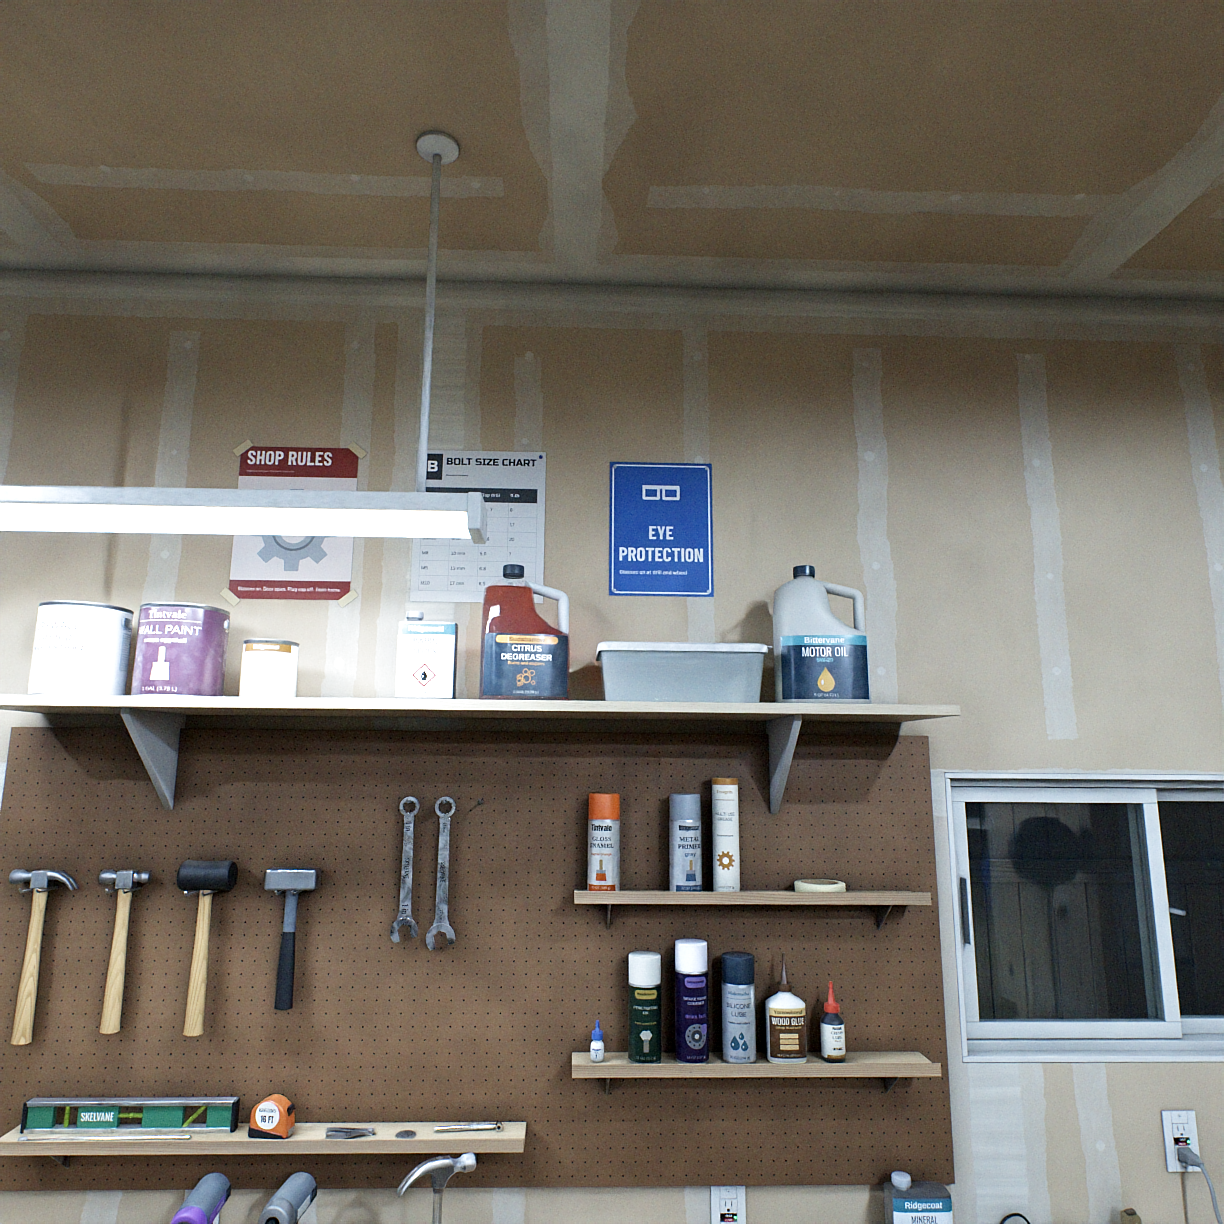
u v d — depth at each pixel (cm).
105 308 198.2
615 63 139.2
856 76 141.4
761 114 149.9
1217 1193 172.2
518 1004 172.1
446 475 193.6
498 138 156.2
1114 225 179.8
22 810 175.5
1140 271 196.4
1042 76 141.1
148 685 161.3
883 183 167.4
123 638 170.0
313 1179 155.8
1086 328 205.9
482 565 190.2
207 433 193.6
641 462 195.8
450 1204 167.1
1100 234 182.8
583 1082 169.9
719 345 201.8
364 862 176.0
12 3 129.1
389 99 147.2
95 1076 167.1
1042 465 199.1
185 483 191.4
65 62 139.9
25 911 172.0
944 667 189.7
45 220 181.2
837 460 197.6
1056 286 202.8
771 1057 165.4
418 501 140.8
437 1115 167.9
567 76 141.9
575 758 181.2
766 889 177.7
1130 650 191.9
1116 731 188.5
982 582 193.5
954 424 200.2
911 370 202.3
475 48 136.5
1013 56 137.1
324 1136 160.9
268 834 176.3
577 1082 169.8
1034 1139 172.9
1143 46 135.0
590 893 166.1
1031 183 167.0
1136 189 168.5
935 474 197.8
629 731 184.8
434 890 175.5
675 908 176.4
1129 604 193.8
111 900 173.0
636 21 131.3
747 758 182.5
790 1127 169.7
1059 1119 173.7
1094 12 129.0
